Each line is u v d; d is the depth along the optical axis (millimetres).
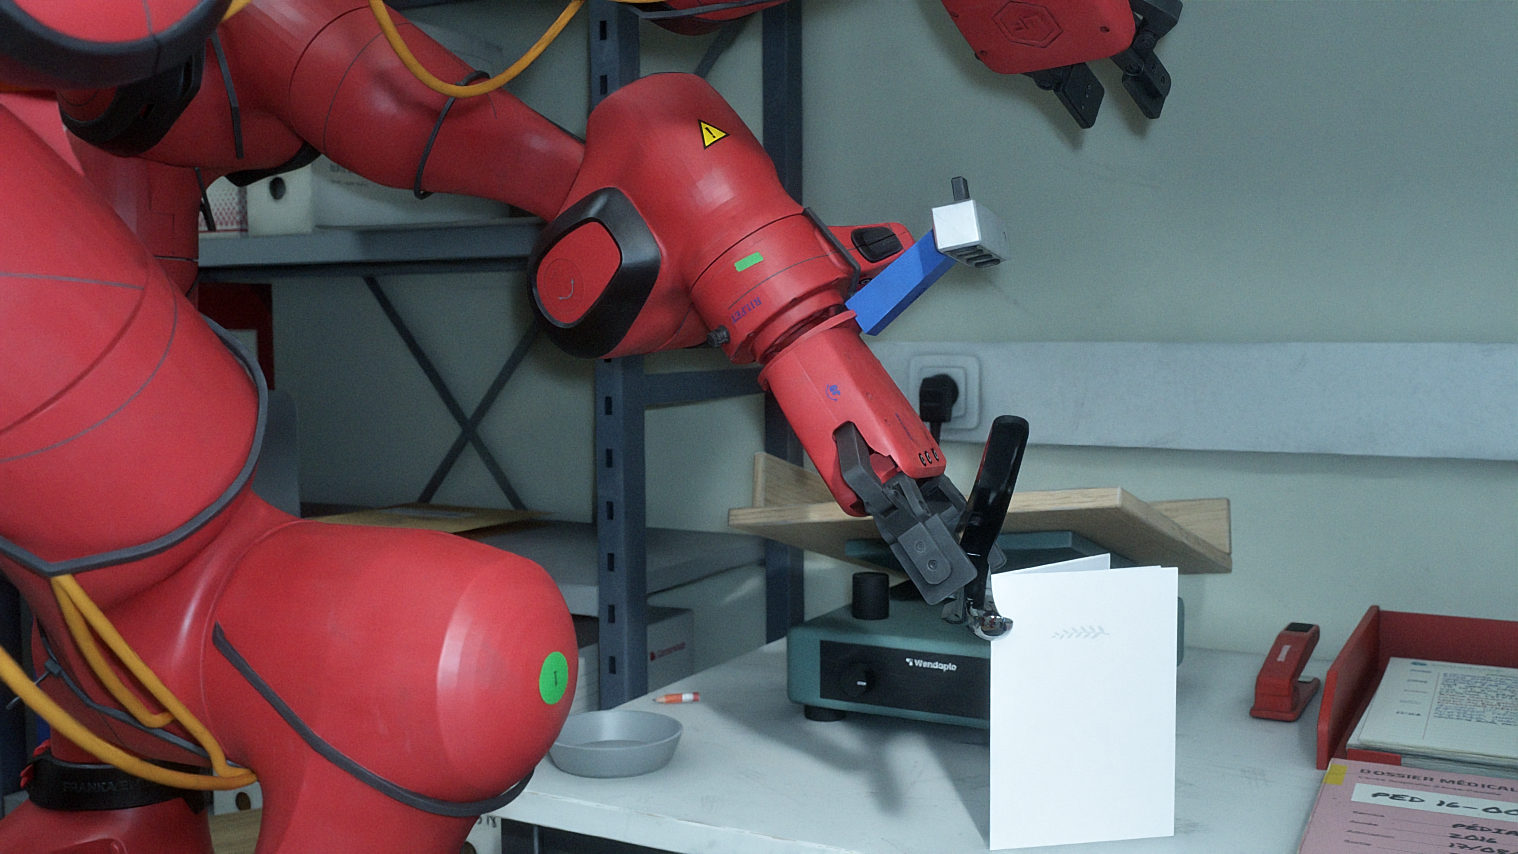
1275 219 1463
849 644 1210
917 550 791
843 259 850
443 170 1006
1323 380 1432
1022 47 864
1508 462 1378
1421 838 919
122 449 483
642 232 861
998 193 1599
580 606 1426
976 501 811
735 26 1724
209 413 510
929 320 1648
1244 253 1479
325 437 2105
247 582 588
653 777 1095
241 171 1166
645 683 1434
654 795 1054
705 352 1791
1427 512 1415
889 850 941
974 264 860
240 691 575
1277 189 1460
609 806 1032
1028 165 1580
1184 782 1075
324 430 2105
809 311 838
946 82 1618
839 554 1354
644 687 1433
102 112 997
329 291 2082
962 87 1610
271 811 578
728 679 1393
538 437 1922
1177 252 1511
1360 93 1417
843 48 1675
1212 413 1485
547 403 1911
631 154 861
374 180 1004
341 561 580
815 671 1227
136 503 494
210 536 529
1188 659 1462
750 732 1213
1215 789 1058
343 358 2078
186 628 585
